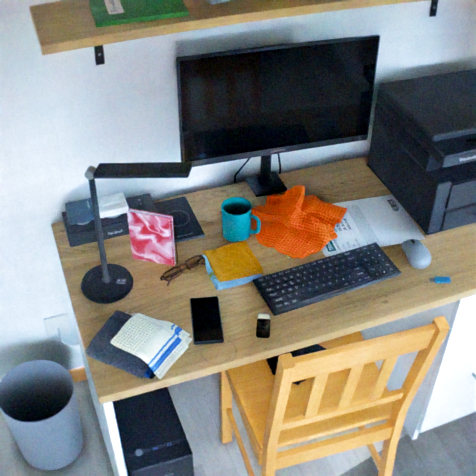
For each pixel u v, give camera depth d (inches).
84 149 77.32
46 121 73.51
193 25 62.70
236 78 71.18
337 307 70.81
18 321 88.72
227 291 72.20
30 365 87.35
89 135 76.50
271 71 71.87
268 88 73.03
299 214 79.08
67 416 83.21
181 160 75.49
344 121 78.57
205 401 97.16
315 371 59.67
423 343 61.99
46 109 72.67
